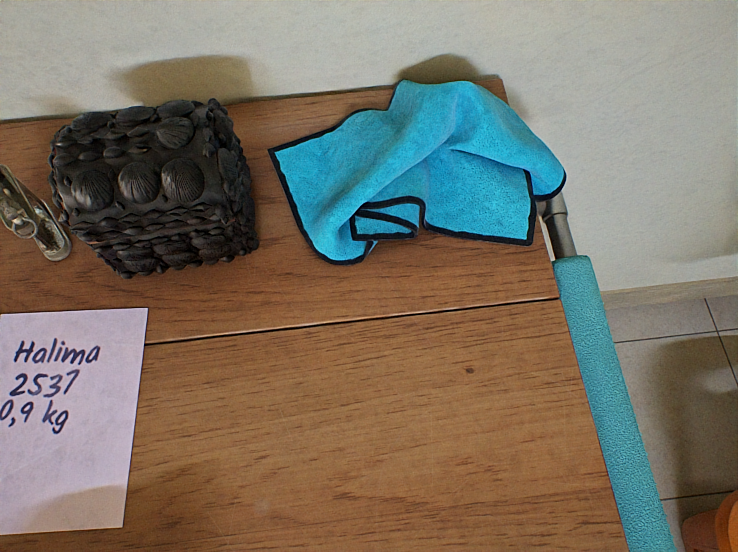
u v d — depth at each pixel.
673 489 1.011
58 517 0.330
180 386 0.360
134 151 0.314
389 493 0.335
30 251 0.397
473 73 0.464
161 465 0.342
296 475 0.339
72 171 0.315
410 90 0.405
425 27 0.413
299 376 0.363
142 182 0.312
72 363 0.365
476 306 0.382
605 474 0.339
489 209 0.400
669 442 1.042
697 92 0.524
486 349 0.369
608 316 1.137
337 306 0.381
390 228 0.394
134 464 0.342
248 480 0.338
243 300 0.383
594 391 0.421
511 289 0.386
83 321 0.376
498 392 0.358
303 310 0.380
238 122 0.441
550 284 0.387
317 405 0.355
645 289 1.052
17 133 0.437
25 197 0.360
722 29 0.453
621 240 0.833
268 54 0.419
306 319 0.378
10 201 0.350
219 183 0.323
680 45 0.463
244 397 0.357
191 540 0.326
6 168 0.368
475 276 0.390
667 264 0.955
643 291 1.060
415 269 0.392
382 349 0.369
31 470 0.340
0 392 0.358
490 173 0.398
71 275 0.390
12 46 0.387
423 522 0.329
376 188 0.379
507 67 0.462
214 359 0.367
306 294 0.385
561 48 0.449
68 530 0.327
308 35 0.407
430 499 0.334
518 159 0.398
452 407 0.355
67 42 0.389
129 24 0.381
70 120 0.442
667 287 1.054
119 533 0.327
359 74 0.449
